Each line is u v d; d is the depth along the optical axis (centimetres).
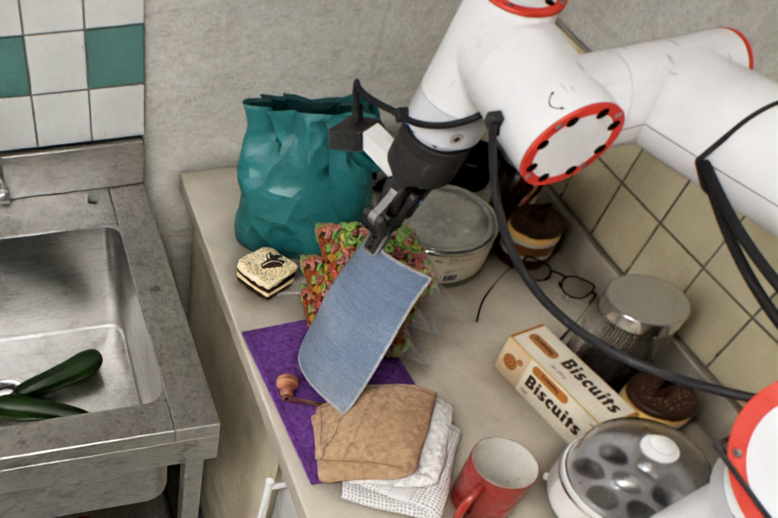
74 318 161.6
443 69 74.2
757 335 106.3
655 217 119.6
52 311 158.8
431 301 132.1
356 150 87.6
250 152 126.5
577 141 65.8
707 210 110.7
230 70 139.7
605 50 67.1
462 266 130.4
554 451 113.4
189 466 127.6
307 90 145.9
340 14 136.0
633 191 122.4
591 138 66.0
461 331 127.8
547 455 113.0
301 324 128.3
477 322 129.0
